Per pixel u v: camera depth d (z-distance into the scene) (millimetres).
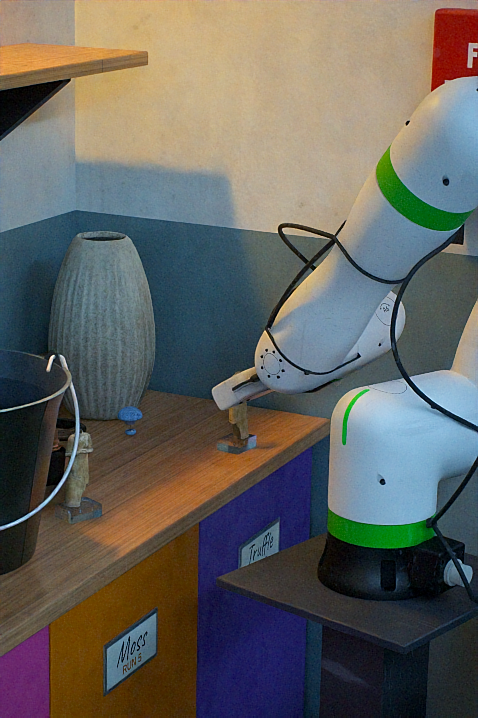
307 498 2941
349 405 2121
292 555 2282
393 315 2054
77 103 2995
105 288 2785
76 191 3037
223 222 2923
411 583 2149
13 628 2076
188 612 2579
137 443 2758
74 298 2793
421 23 2690
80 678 2305
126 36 2923
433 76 2660
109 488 2553
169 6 2874
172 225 2967
